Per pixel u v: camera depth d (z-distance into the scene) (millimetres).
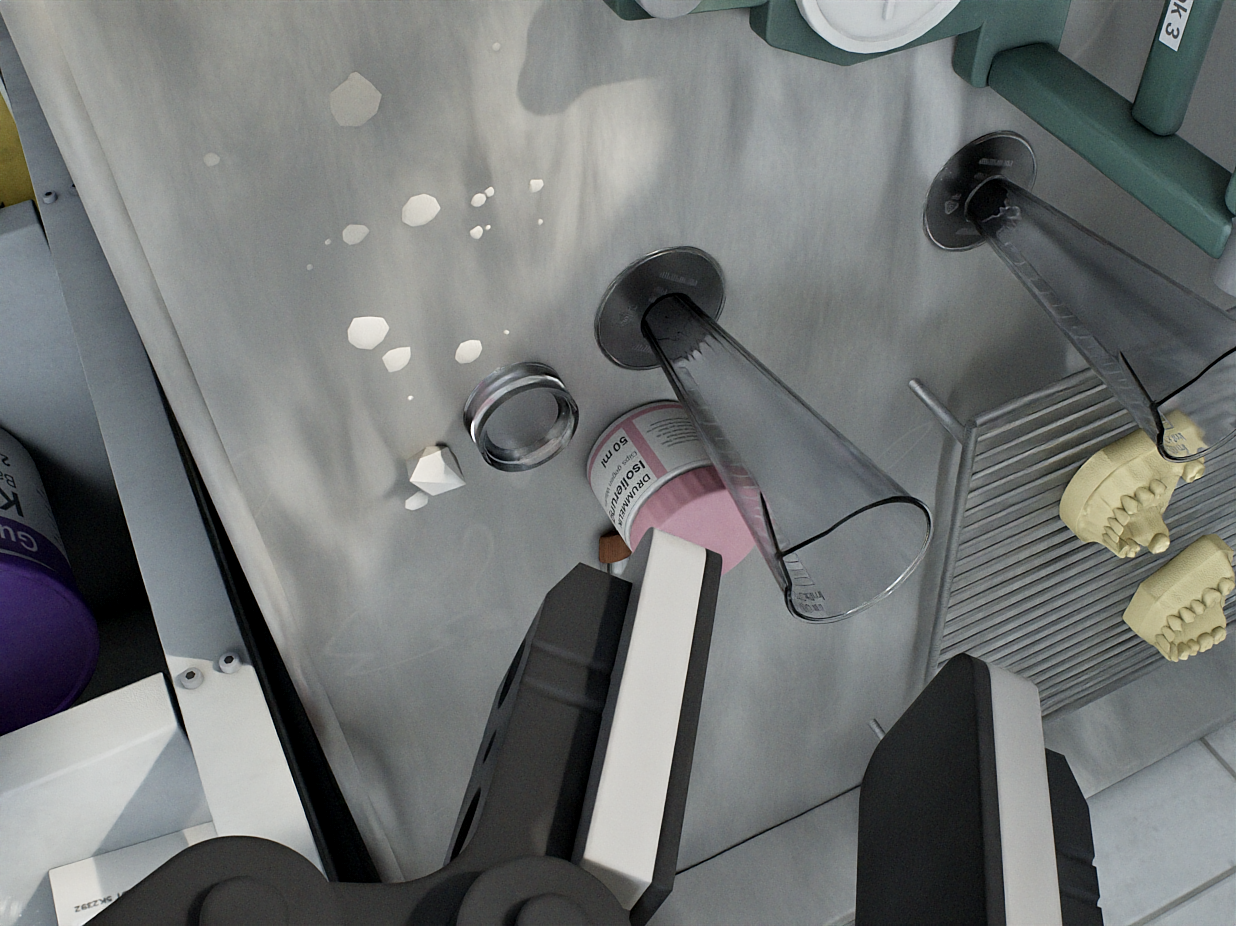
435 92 397
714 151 458
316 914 80
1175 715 865
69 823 539
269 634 971
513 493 527
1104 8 495
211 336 418
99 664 976
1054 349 626
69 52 342
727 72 439
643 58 421
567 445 522
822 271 521
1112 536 609
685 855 805
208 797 501
